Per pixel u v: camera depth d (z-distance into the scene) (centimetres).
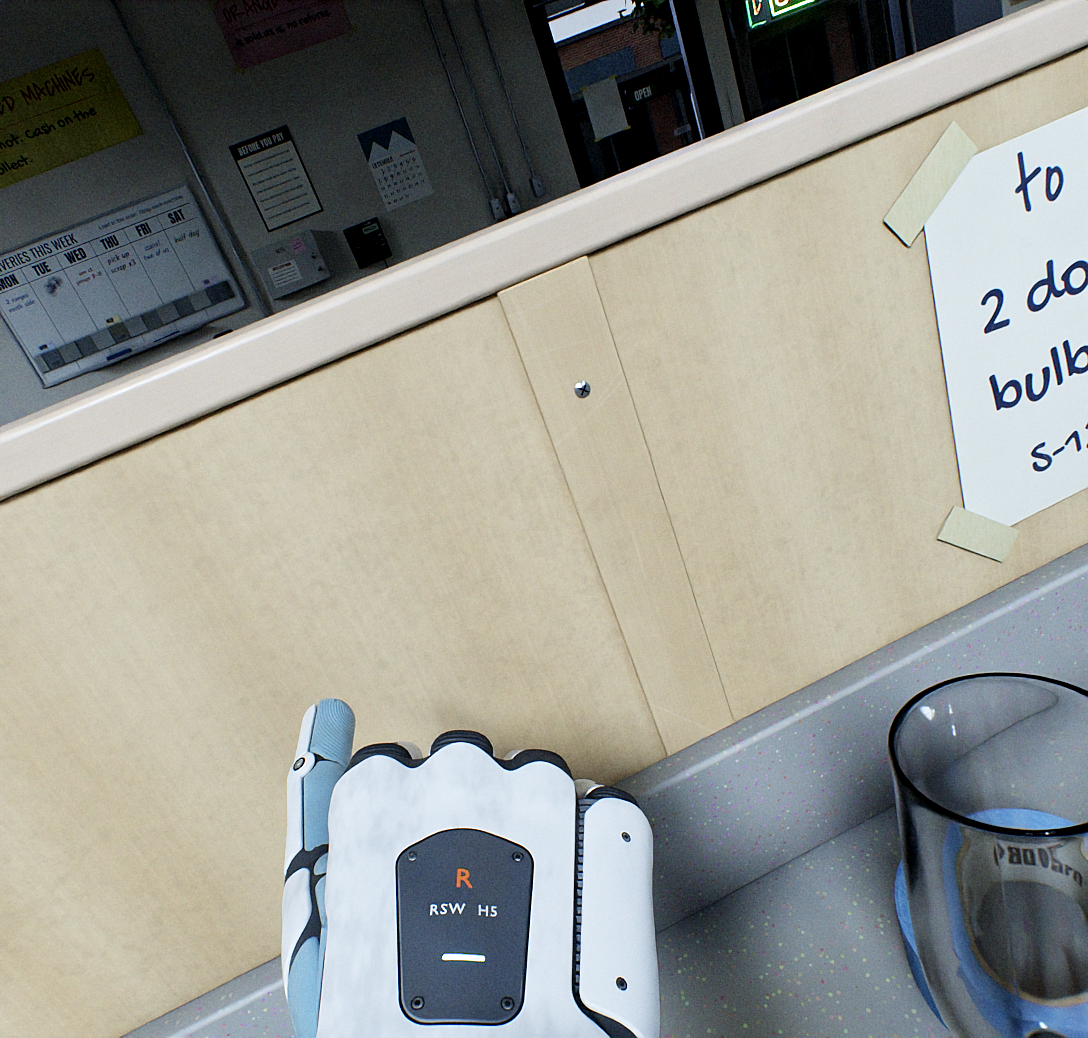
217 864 35.0
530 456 32.9
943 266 35.1
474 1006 13.7
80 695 31.1
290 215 405.6
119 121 374.0
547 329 31.0
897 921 36.7
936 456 38.5
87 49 362.6
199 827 34.2
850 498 37.9
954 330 36.3
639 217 30.5
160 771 32.9
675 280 32.2
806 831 41.0
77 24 358.8
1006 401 38.3
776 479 36.5
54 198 377.0
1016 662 41.2
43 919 33.6
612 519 34.4
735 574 37.5
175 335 402.0
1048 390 38.8
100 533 29.4
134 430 28.1
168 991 36.4
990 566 41.7
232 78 381.0
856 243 33.8
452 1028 13.3
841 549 38.7
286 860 19.2
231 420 29.3
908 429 37.6
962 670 40.3
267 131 391.8
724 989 36.8
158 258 395.4
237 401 29.3
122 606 30.4
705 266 32.4
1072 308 37.6
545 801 17.9
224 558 30.9
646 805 37.5
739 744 38.1
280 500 30.7
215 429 29.3
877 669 39.2
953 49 31.8
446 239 430.1
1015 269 36.1
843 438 36.7
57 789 32.0
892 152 33.0
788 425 35.7
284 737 34.0
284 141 394.5
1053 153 34.8
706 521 36.2
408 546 32.7
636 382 33.2
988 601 40.7
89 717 31.4
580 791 20.6
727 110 448.5
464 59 405.0
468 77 406.5
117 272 392.5
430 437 31.5
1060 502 41.6
